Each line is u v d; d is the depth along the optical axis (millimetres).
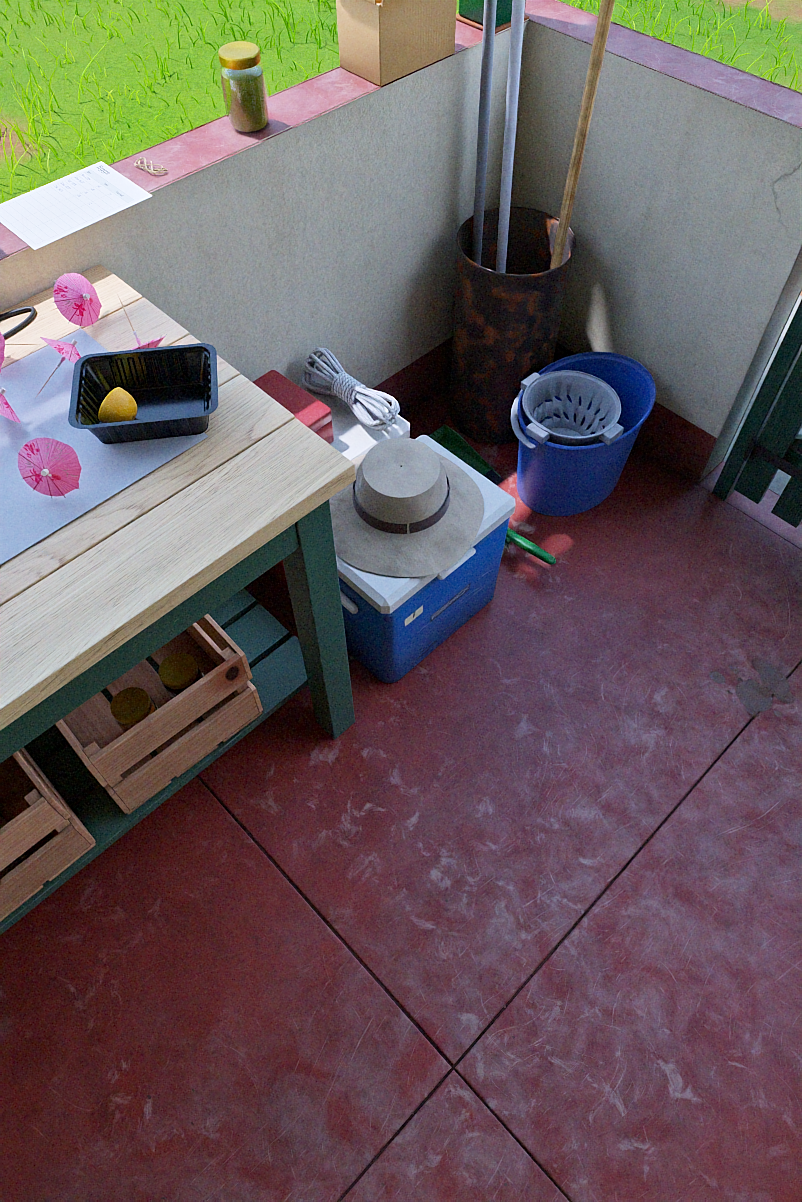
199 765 1481
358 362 1949
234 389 1139
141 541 986
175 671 1447
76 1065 1352
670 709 1722
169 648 1610
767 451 1861
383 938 1464
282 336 1713
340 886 1516
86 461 1057
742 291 1680
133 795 1398
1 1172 1270
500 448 2155
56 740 1509
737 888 1513
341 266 1712
